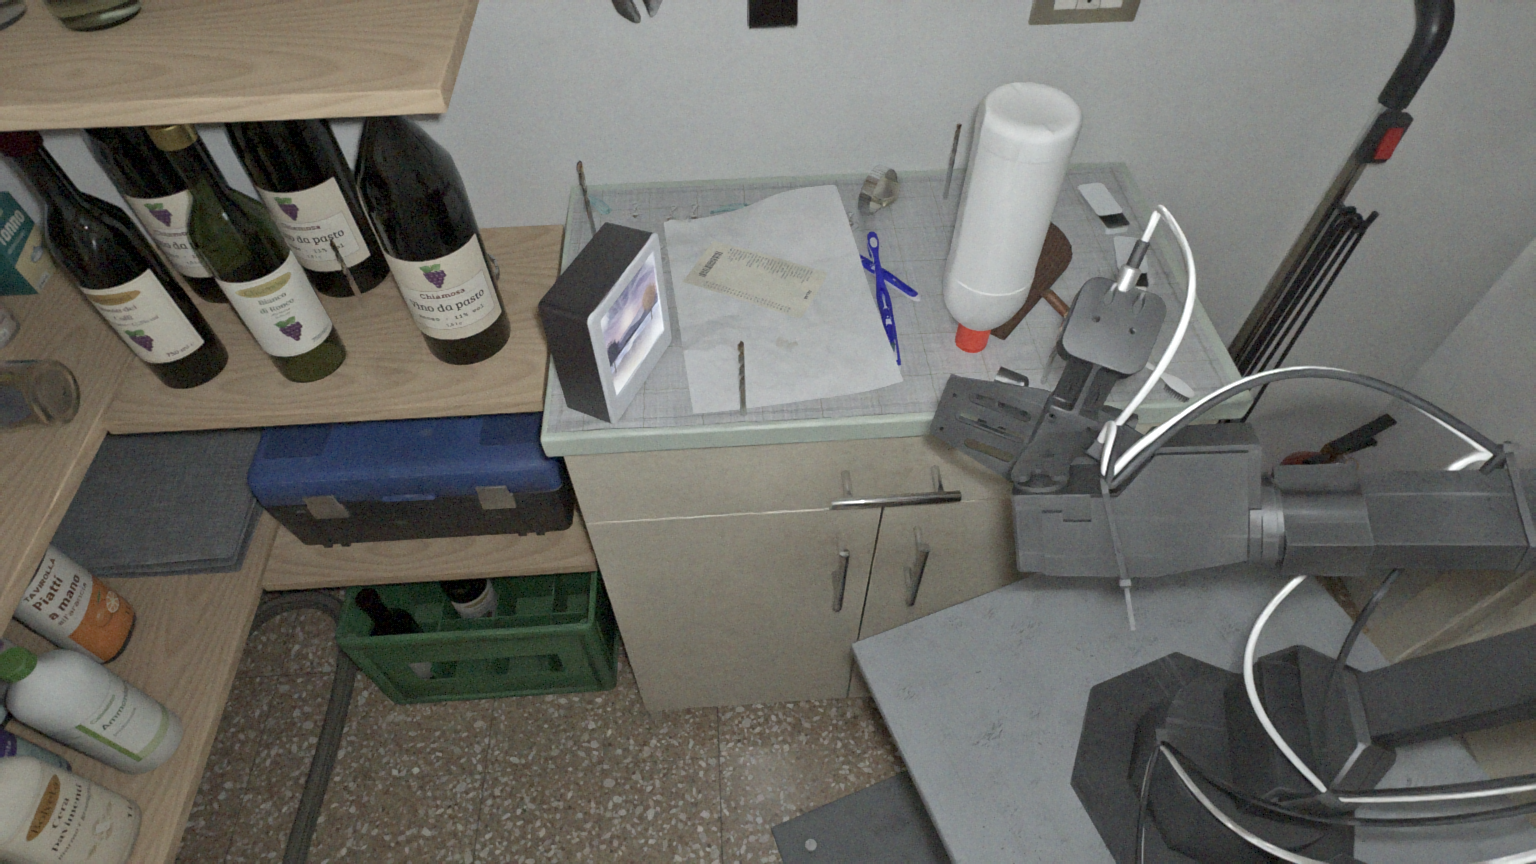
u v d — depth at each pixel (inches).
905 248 38.67
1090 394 19.57
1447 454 55.73
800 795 56.60
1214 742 24.52
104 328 39.20
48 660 35.28
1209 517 15.81
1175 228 16.95
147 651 44.62
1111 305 18.69
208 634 45.19
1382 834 25.99
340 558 47.95
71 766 40.88
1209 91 40.17
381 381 37.13
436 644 52.90
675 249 38.66
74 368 37.69
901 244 38.84
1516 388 50.57
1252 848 23.28
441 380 37.15
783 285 37.11
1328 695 18.63
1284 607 30.62
